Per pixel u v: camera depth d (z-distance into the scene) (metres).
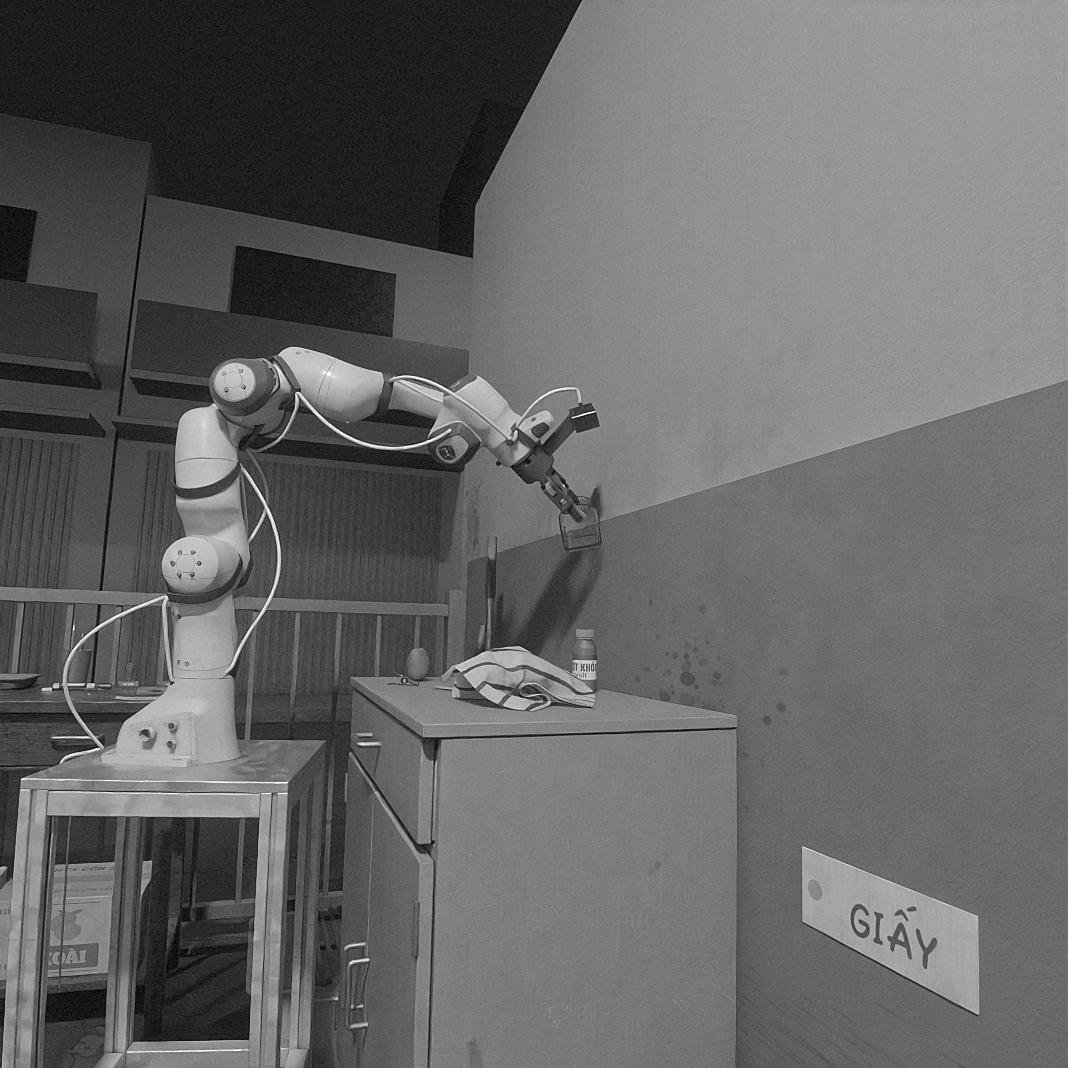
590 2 1.739
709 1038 0.915
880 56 0.832
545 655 1.722
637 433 1.361
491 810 0.848
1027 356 0.644
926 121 0.765
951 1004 0.663
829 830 0.832
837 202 0.891
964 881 0.664
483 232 2.579
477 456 2.436
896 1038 0.717
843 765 0.820
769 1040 0.895
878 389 0.812
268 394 1.259
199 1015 1.685
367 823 1.206
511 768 0.863
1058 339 0.618
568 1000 0.854
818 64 0.937
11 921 0.984
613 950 0.882
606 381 1.507
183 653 1.207
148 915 1.722
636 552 1.330
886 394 0.801
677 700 1.163
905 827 0.733
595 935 0.876
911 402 0.767
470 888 0.828
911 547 0.754
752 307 1.047
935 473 0.731
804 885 0.860
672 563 1.208
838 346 0.877
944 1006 0.670
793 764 0.899
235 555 1.260
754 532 1.007
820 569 0.880
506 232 2.297
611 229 1.534
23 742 1.564
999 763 0.642
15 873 0.993
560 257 1.816
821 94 0.929
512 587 1.989
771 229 1.015
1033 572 0.626
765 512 0.987
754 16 1.081
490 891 0.836
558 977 0.853
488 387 1.289
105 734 1.625
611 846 0.897
